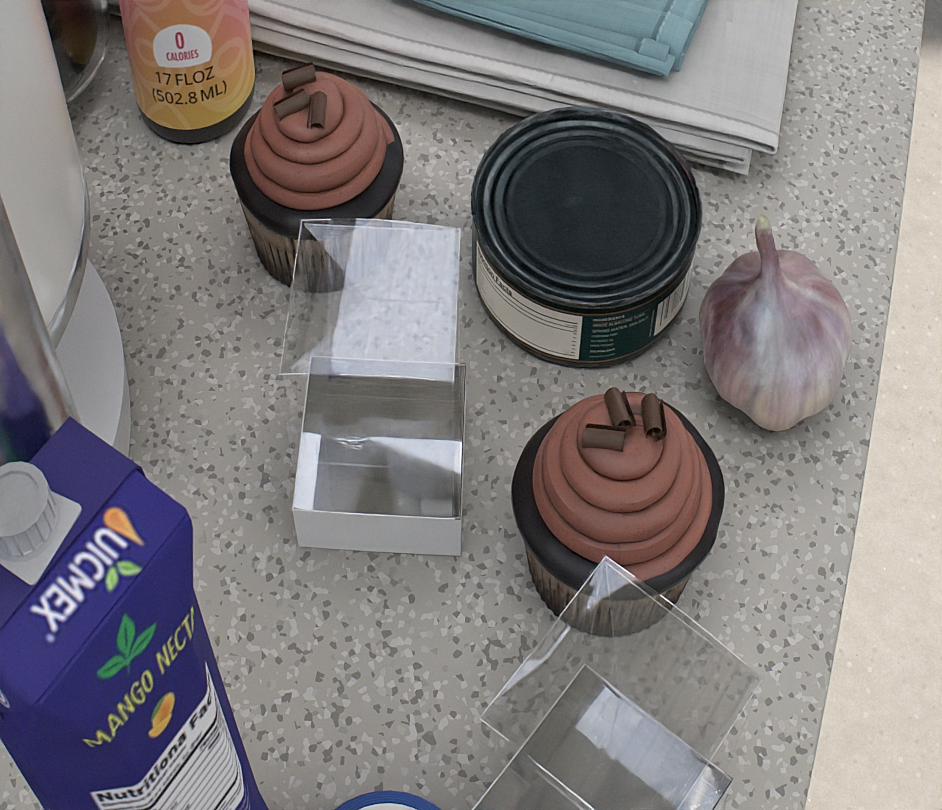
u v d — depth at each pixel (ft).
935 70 6.523
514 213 1.504
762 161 1.721
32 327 0.749
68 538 0.704
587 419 1.201
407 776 1.135
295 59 1.787
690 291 1.564
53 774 0.710
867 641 4.363
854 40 1.903
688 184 1.543
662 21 1.718
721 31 1.784
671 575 1.169
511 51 1.746
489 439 1.407
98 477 0.737
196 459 1.362
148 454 1.361
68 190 1.134
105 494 0.728
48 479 0.735
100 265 1.539
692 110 1.678
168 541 0.716
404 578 1.283
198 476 1.348
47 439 0.776
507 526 1.333
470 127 1.739
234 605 1.246
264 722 1.161
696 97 1.692
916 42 1.908
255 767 1.128
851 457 1.406
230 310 1.507
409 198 1.646
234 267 1.552
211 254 1.563
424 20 1.789
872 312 1.551
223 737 0.835
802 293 1.386
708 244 1.617
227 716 0.883
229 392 1.427
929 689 4.225
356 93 1.497
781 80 1.724
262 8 1.785
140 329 1.477
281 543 1.301
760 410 1.369
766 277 1.369
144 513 0.725
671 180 1.547
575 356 1.460
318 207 1.449
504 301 1.463
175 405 1.409
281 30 1.779
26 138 1.027
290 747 1.146
